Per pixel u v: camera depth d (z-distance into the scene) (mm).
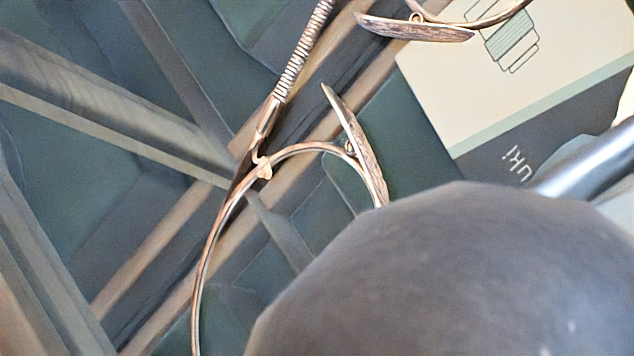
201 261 195
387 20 185
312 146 191
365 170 184
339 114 186
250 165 195
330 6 193
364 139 186
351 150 188
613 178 54
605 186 54
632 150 54
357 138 185
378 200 188
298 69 193
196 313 195
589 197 54
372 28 187
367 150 185
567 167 53
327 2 193
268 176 193
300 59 193
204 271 195
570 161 54
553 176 53
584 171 53
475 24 186
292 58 193
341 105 187
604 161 54
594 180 54
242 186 194
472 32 183
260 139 194
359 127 187
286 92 193
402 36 186
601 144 54
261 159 193
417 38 185
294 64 193
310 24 193
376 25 186
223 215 194
